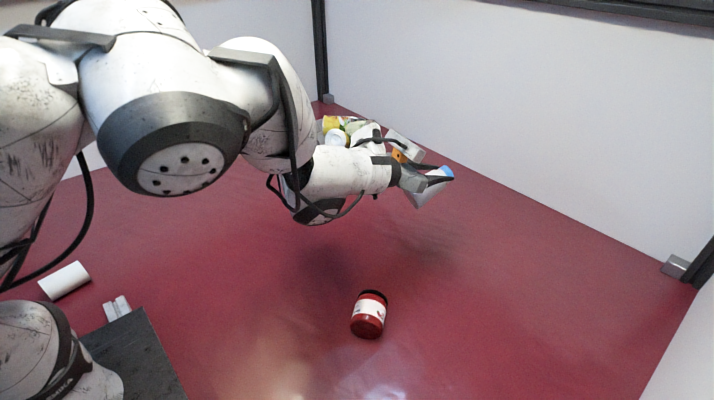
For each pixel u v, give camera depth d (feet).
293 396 2.185
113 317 2.461
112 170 0.941
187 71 0.996
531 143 3.475
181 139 0.913
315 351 2.411
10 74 0.857
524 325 2.562
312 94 5.592
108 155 0.915
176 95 0.923
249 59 1.148
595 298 2.741
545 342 2.459
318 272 2.945
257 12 4.494
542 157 3.448
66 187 3.872
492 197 3.725
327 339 2.479
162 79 0.937
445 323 2.575
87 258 3.068
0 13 3.115
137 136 0.876
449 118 4.086
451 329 2.538
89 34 0.945
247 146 1.386
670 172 2.738
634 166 2.901
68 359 1.699
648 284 2.845
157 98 0.899
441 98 4.059
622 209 3.097
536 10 2.983
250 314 2.635
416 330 2.532
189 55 1.044
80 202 3.669
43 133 0.921
